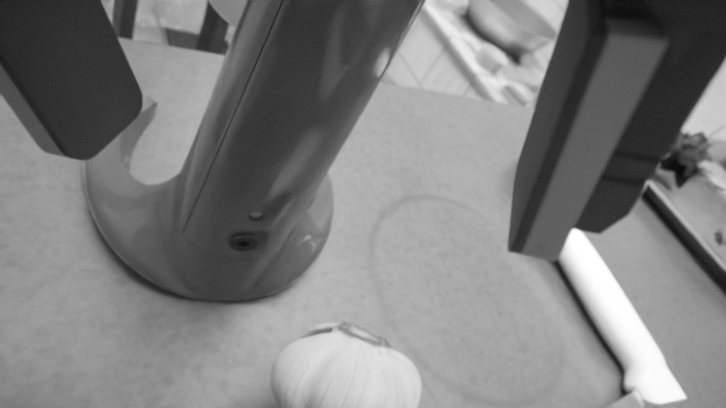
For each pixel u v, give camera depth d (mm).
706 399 324
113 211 179
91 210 184
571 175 53
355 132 326
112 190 183
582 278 317
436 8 1678
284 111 123
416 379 166
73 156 83
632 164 54
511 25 1604
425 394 216
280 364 154
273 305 207
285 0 103
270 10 107
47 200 188
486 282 290
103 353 163
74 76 80
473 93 1499
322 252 241
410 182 319
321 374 146
